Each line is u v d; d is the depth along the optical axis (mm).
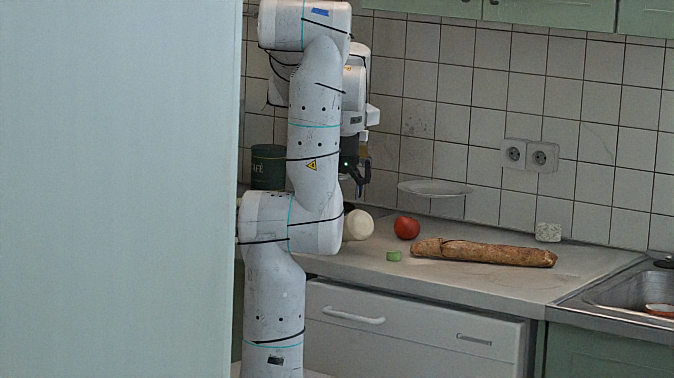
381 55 4174
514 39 3965
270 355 3200
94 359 1942
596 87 3869
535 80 3952
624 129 3847
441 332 3515
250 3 4369
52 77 1804
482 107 4040
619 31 3476
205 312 2129
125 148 1934
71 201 1863
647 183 3836
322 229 3138
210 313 2140
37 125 1794
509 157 3992
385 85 4181
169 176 2017
